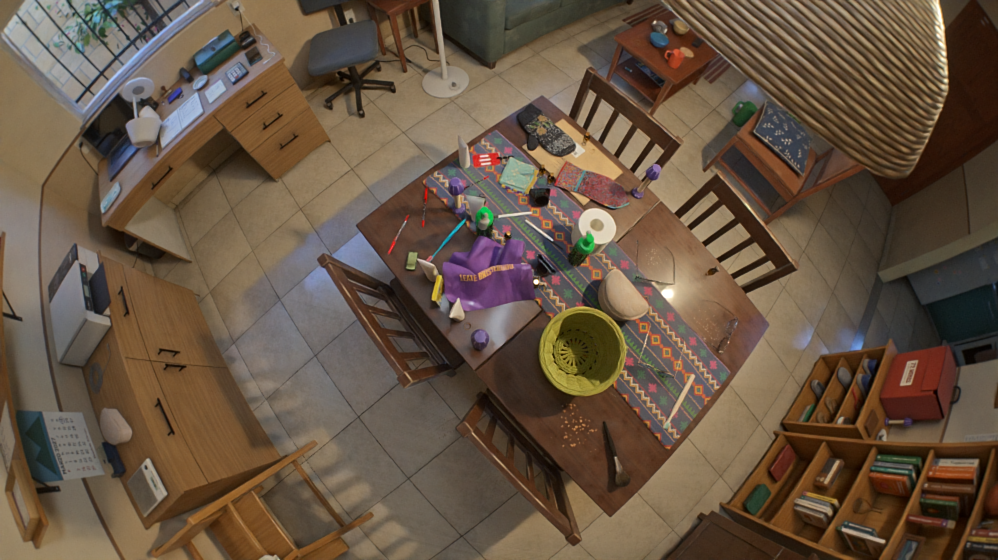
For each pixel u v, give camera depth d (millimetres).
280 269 1793
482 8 1680
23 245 682
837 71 120
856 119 130
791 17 120
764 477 1430
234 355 1656
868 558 610
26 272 673
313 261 1809
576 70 2217
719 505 1476
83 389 800
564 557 1423
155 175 1203
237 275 1779
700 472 1533
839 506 894
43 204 882
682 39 1821
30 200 775
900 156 133
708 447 1568
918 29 72
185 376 1190
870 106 120
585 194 1084
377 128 2049
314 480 1501
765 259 967
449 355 1252
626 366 955
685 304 1008
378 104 2105
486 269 946
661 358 961
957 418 589
